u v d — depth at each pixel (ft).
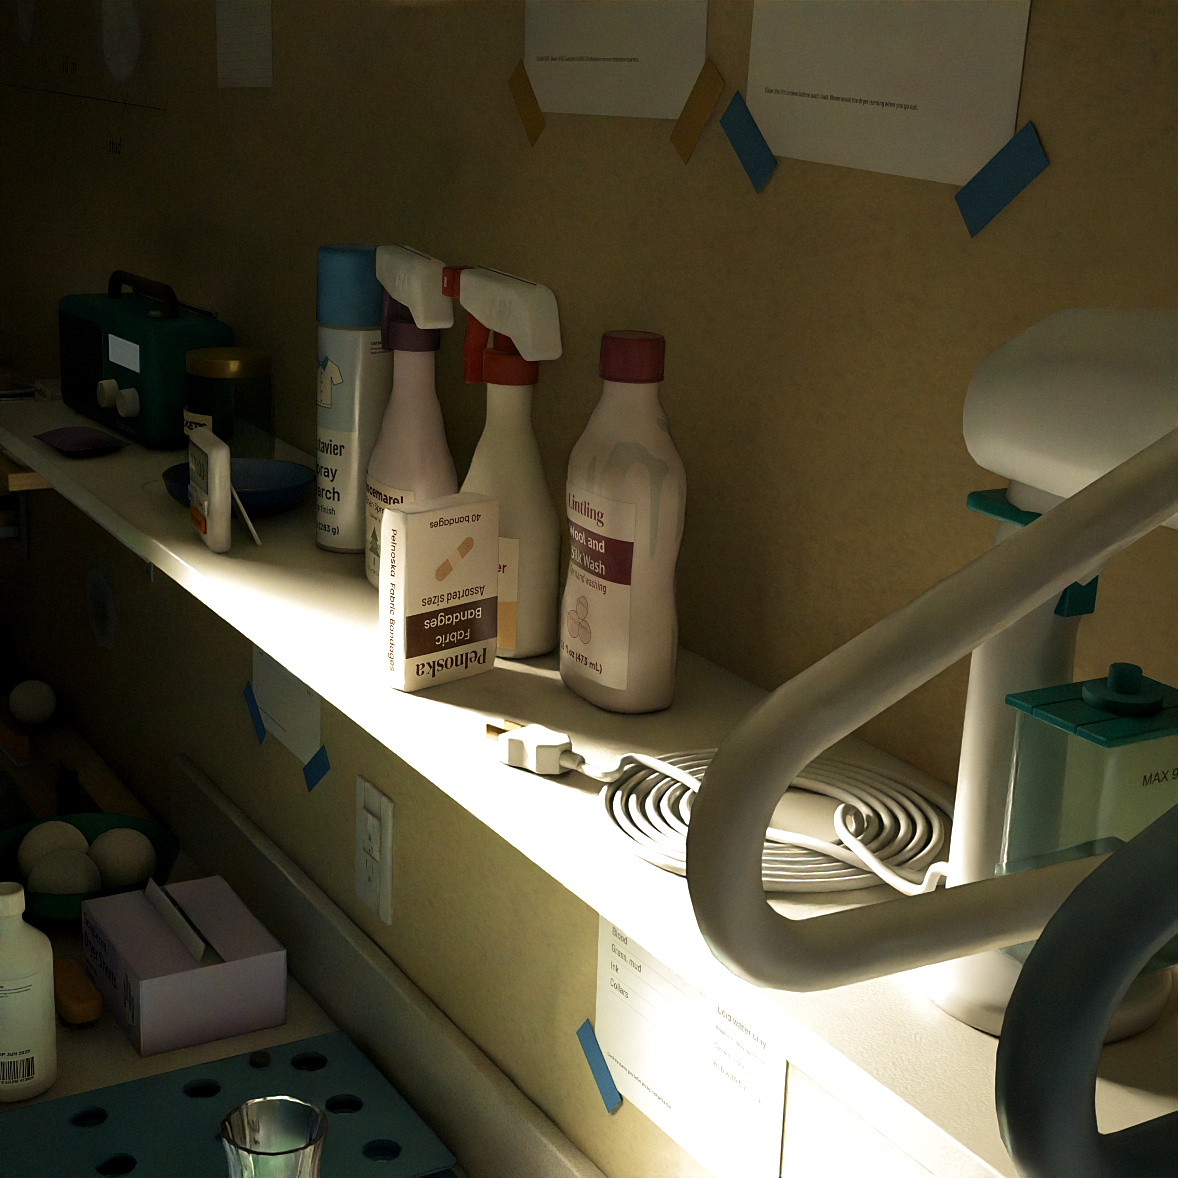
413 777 5.027
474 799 3.052
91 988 5.489
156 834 6.436
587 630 3.388
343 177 5.009
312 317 5.298
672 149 3.638
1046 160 2.774
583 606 3.399
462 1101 4.822
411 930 5.148
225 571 4.181
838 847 2.747
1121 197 2.665
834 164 3.205
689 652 3.755
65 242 7.413
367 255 4.188
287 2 5.214
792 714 0.685
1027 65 2.796
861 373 3.210
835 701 0.690
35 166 7.680
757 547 3.531
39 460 5.264
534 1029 4.558
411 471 3.930
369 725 3.401
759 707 0.694
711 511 3.653
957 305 2.984
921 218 3.036
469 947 4.833
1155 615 2.692
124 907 5.710
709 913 0.695
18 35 7.694
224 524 4.293
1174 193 2.582
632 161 3.766
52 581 8.157
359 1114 4.956
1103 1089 2.199
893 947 0.736
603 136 3.851
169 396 5.299
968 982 2.328
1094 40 2.678
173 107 6.132
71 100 7.134
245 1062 5.184
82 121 7.038
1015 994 0.555
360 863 5.371
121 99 6.600
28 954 4.999
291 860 5.899
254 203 5.594
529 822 2.894
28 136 7.725
